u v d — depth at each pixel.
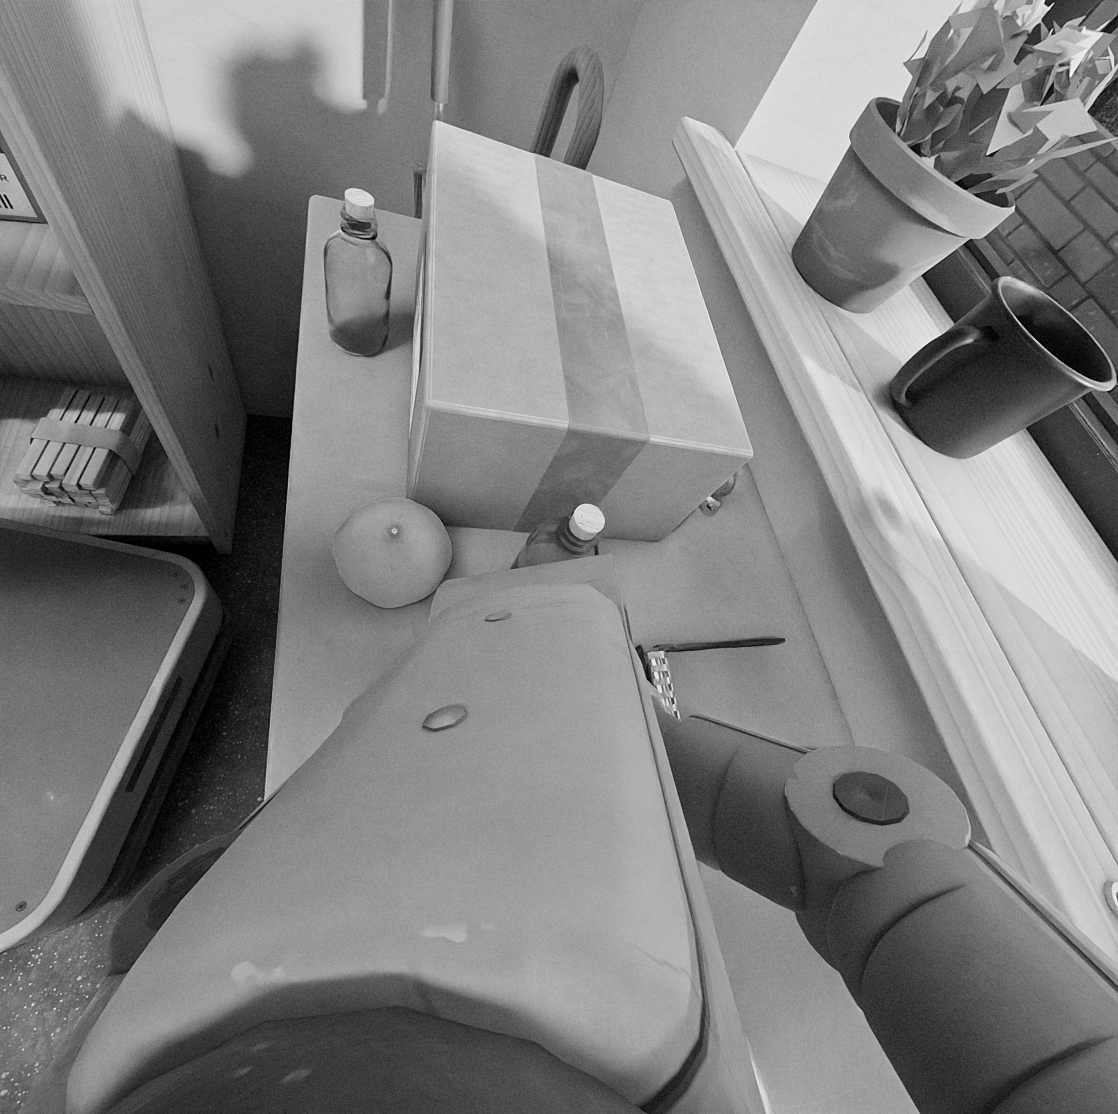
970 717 0.246
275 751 0.238
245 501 1.042
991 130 0.296
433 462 0.259
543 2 0.616
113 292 0.505
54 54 0.405
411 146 0.727
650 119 0.615
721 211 0.418
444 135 0.324
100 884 0.615
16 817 0.552
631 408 0.266
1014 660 0.273
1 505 0.834
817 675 0.369
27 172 0.402
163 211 0.632
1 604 0.631
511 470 0.273
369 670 0.268
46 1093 0.051
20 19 0.364
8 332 0.858
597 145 0.752
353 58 0.632
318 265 0.385
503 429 0.242
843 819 0.065
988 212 0.317
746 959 0.266
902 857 0.058
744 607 0.375
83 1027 0.057
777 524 0.425
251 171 0.721
